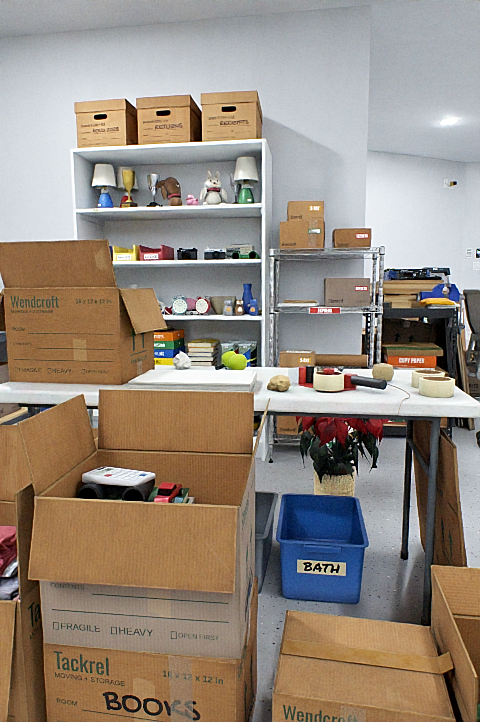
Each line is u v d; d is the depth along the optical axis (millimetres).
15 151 3618
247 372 1732
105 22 3337
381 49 3723
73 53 3463
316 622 1216
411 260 6824
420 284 3858
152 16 3266
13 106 3577
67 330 1704
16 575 1339
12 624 1035
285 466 3099
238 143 2974
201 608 1011
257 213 3255
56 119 3542
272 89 3295
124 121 3055
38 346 1732
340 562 1701
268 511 2132
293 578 1737
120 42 3405
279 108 3304
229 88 3336
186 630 1021
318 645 1133
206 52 3328
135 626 1034
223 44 3305
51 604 1050
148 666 1042
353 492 2505
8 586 1277
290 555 1722
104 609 1037
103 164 3260
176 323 3581
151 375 1677
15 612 1038
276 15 3233
